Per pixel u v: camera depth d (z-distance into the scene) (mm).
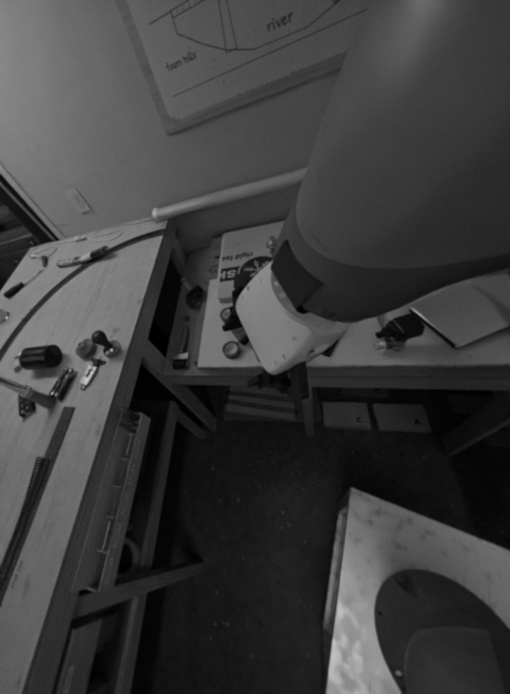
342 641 594
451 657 307
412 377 730
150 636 1218
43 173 1190
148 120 952
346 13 678
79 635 593
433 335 695
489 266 123
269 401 1543
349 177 125
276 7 689
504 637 327
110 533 653
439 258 122
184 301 1208
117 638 840
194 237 1335
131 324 899
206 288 1114
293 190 1065
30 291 1294
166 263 1148
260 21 713
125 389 813
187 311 1166
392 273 140
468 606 489
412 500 1156
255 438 1522
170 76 838
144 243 1159
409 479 1196
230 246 1145
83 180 1185
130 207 1256
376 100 105
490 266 123
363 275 150
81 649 594
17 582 573
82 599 628
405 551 634
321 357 769
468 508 1085
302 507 1277
